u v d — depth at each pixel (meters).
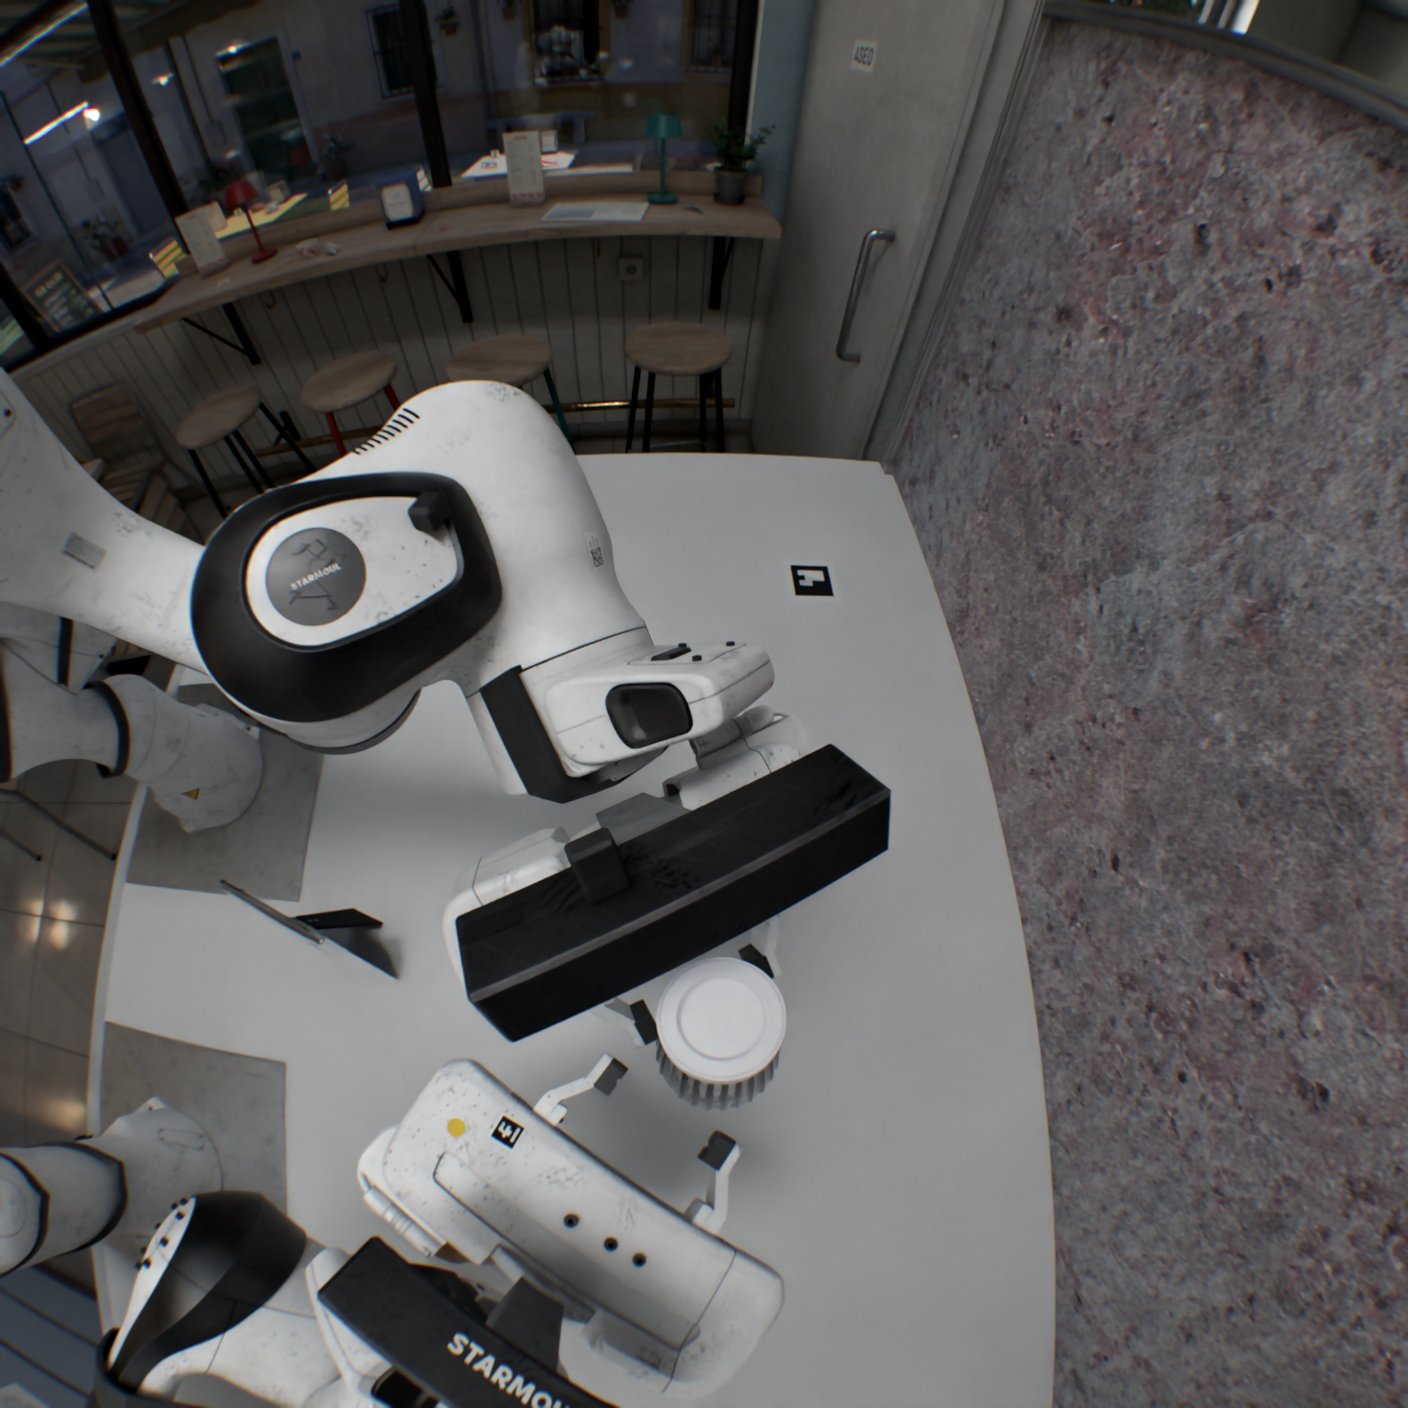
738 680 0.197
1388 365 0.165
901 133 0.719
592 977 0.131
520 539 0.200
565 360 1.938
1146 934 0.422
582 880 0.130
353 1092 0.504
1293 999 0.258
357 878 0.616
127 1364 0.086
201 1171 0.403
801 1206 0.482
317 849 0.627
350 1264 0.100
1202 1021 0.339
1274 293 0.230
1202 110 0.211
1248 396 0.282
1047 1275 0.426
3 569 0.138
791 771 0.164
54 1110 0.959
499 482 0.198
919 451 0.866
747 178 1.340
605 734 0.203
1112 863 0.479
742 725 0.270
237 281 1.137
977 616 0.740
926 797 0.702
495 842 0.650
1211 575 0.352
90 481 0.172
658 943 0.135
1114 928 0.467
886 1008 0.584
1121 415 0.423
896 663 0.792
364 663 0.161
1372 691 0.219
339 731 0.179
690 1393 0.144
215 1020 0.516
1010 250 0.524
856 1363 0.389
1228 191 0.229
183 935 0.556
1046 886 0.586
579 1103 0.525
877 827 0.153
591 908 0.135
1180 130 0.241
